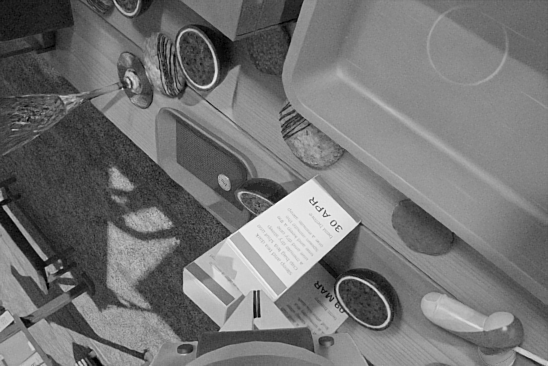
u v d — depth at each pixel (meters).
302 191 0.398
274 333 0.145
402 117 0.327
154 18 0.488
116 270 3.923
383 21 0.306
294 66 0.311
